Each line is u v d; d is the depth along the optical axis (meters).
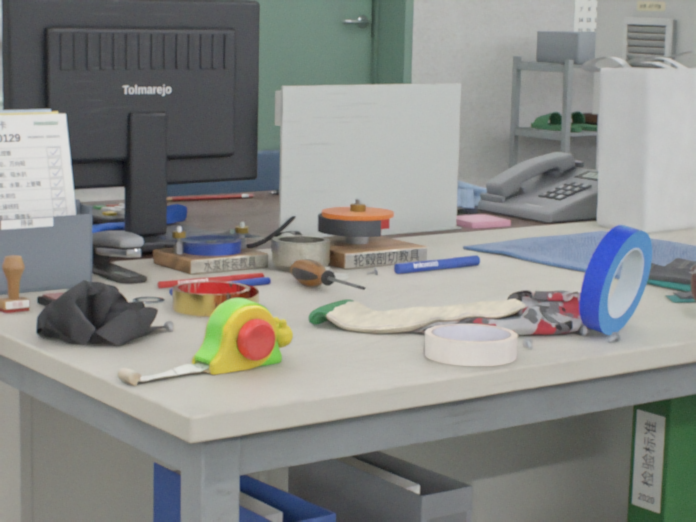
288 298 1.928
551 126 6.277
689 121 2.561
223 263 2.098
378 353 1.643
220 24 2.364
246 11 2.387
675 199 2.570
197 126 2.349
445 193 2.601
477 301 1.938
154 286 1.985
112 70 2.256
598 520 2.867
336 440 1.525
